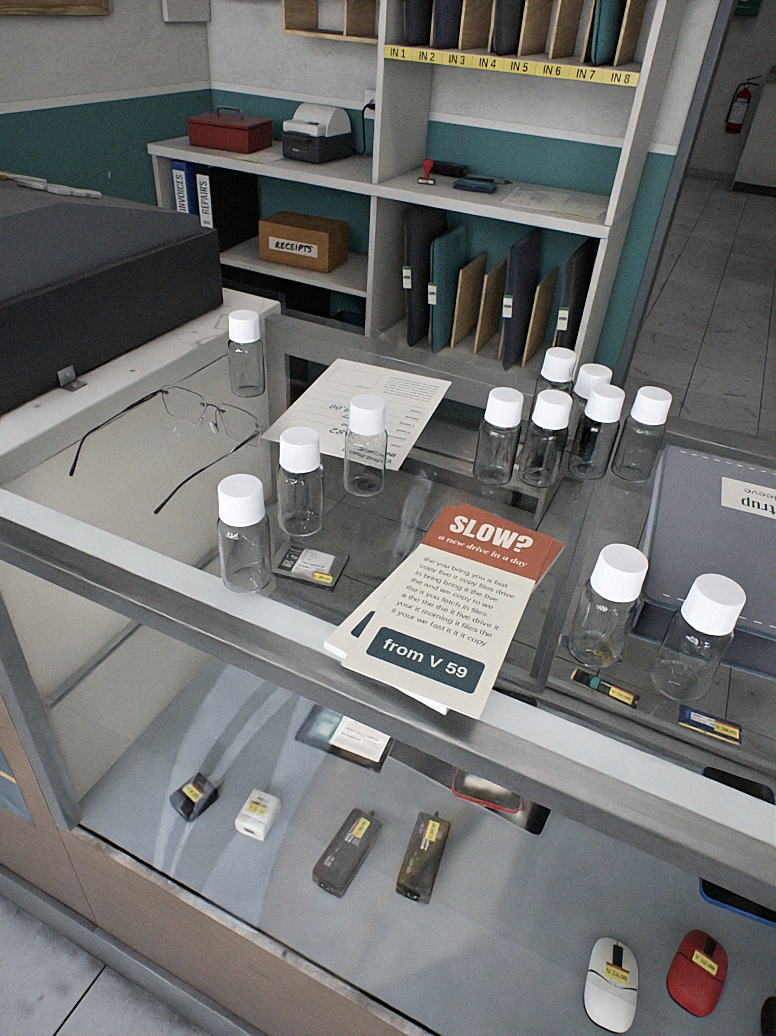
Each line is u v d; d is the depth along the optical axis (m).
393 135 1.872
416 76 1.886
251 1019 1.001
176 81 2.140
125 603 0.545
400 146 1.928
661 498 0.617
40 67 1.737
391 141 1.872
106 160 1.997
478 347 2.130
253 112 2.259
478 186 1.859
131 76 1.987
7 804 0.970
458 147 2.041
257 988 0.912
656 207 1.900
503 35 1.604
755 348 3.488
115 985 1.146
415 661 0.484
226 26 2.154
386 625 0.510
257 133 2.092
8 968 1.156
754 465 0.671
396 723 0.471
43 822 0.942
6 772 0.897
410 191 1.834
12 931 1.200
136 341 0.860
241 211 2.318
